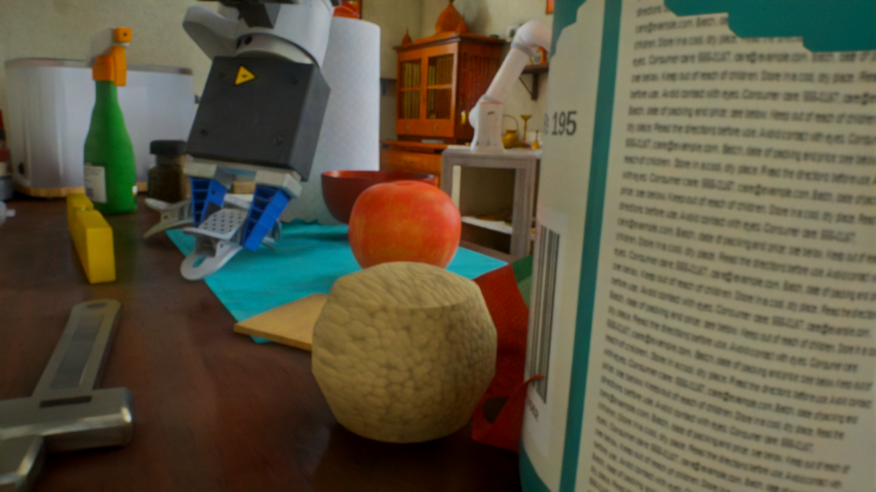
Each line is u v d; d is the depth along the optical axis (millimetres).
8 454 168
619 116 120
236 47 468
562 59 143
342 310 199
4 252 472
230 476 186
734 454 107
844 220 92
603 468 131
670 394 115
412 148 3849
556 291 146
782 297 99
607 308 127
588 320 133
